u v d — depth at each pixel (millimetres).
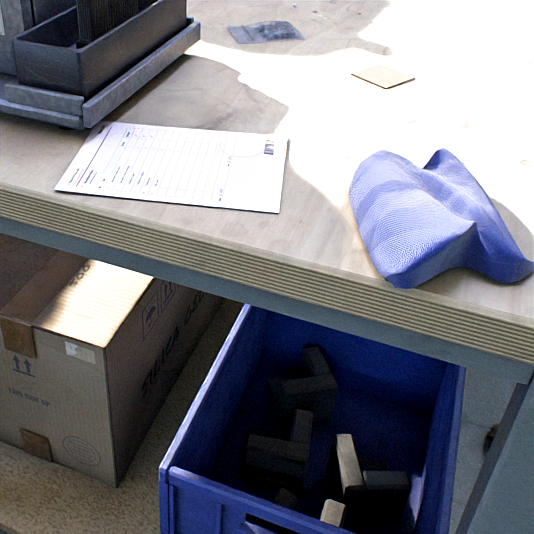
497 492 455
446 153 444
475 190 412
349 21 734
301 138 508
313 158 483
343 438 910
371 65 629
